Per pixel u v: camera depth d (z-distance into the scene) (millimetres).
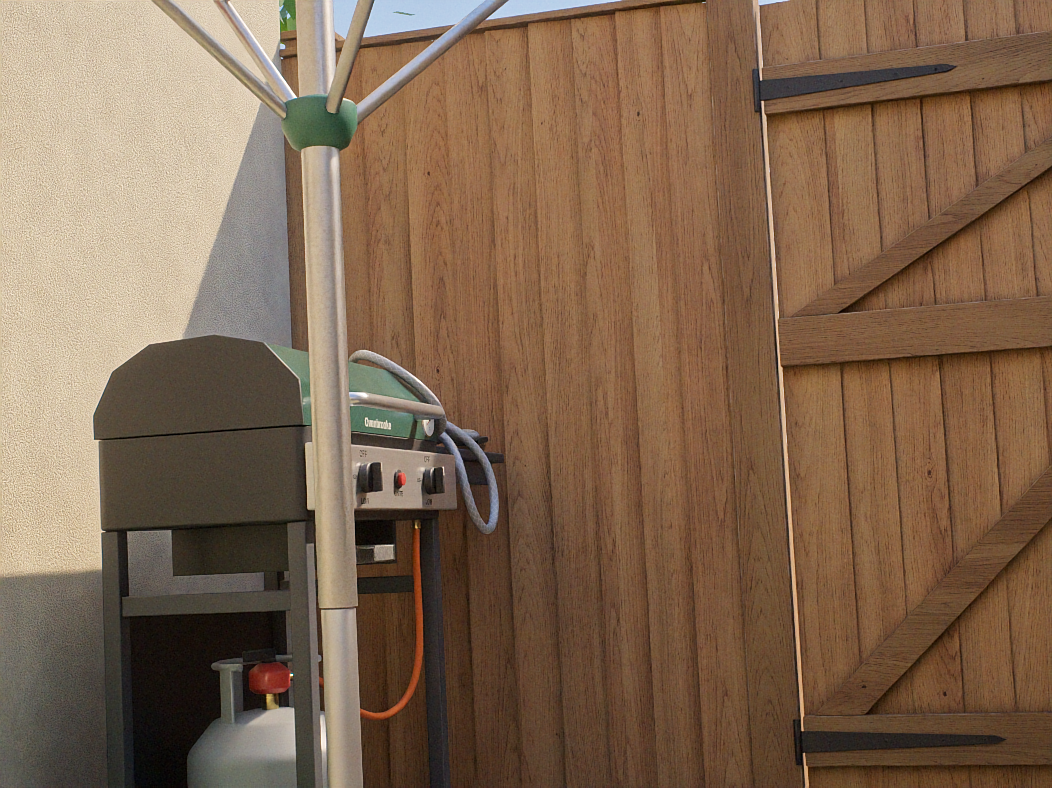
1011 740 3093
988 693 3136
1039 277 3166
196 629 2666
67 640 2633
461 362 3461
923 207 3234
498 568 3413
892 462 3216
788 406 3288
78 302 2739
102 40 2879
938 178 3233
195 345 2400
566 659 3352
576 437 3384
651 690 3306
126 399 2426
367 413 2594
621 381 3366
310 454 2335
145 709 2490
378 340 3520
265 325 3451
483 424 3443
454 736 3413
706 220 3342
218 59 1834
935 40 3253
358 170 3569
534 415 3415
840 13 3310
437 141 3521
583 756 3330
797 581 3258
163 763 2531
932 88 3221
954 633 3160
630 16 3412
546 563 3386
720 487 3294
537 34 3466
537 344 3425
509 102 3477
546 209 3433
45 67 2693
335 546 1825
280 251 3554
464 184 3491
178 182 3117
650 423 3338
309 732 2311
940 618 3147
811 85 3287
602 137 3414
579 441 3383
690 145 3359
